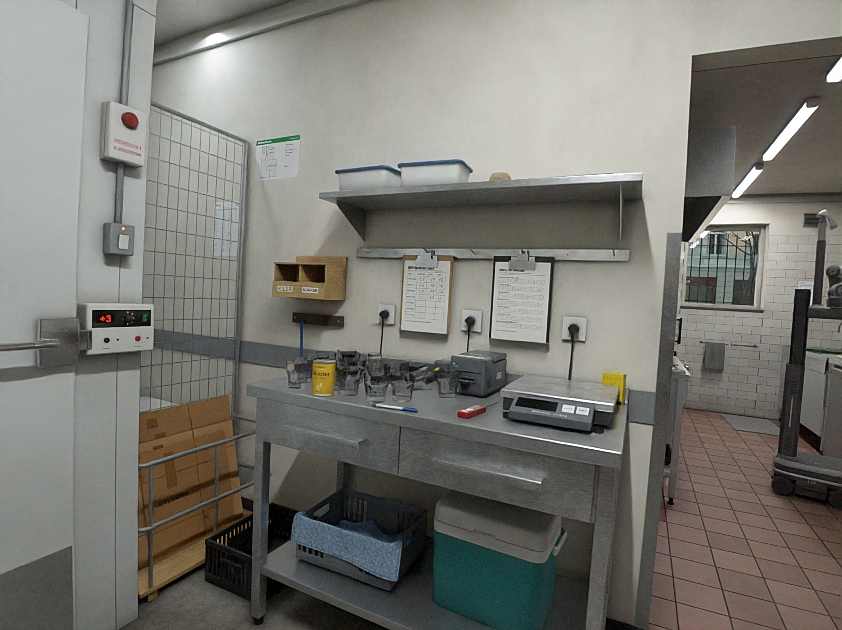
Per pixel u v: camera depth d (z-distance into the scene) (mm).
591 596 1096
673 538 2385
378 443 1351
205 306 2512
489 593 1352
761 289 5442
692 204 4525
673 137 1499
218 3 2262
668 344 1512
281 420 1518
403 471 1314
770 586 1973
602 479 1084
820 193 5028
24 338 1189
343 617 1677
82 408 1392
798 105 2977
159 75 2687
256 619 1604
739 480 3261
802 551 2281
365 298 2044
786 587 1967
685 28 1477
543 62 1686
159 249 2689
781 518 2660
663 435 1520
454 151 1848
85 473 1409
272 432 1537
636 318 1556
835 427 3604
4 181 1125
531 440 1120
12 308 1160
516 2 1727
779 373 5216
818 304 3011
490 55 1776
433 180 1674
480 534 1349
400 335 1966
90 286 1393
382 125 1997
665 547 2290
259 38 2321
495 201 1711
